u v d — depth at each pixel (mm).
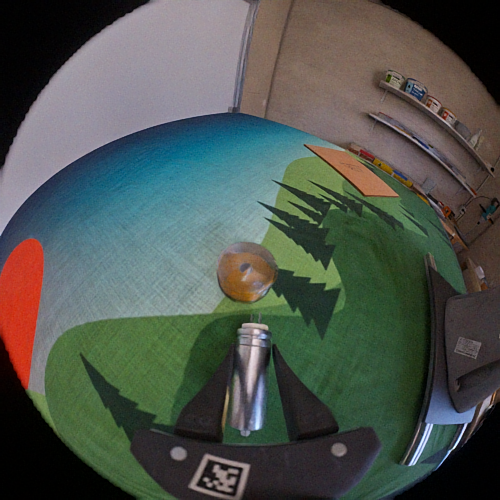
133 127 411
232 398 94
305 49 816
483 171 564
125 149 333
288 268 202
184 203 235
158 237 190
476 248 941
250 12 267
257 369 105
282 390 79
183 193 249
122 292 140
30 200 158
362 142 1248
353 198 357
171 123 513
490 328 77
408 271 249
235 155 369
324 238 248
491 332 73
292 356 142
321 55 812
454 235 799
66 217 170
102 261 152
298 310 172
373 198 393
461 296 174
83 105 192
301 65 962
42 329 75
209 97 595
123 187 236
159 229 198
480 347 81
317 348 150
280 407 111
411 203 487
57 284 114
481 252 854
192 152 349
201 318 147
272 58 946
